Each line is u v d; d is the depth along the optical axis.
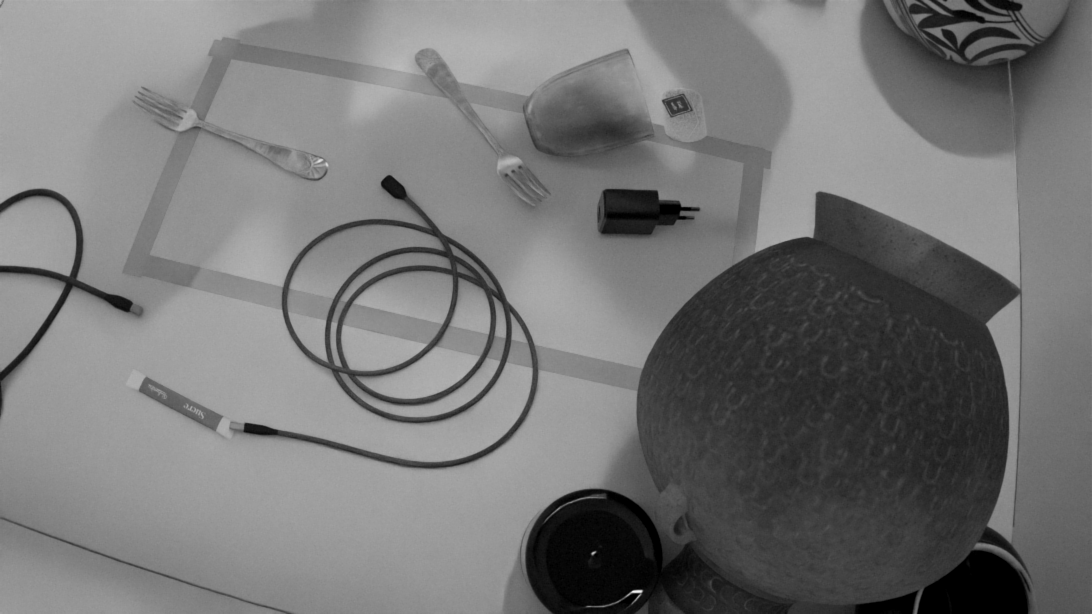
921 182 0.715
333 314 0.633
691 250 0.674
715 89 0.729
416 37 0.726
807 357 0.406
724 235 0.681
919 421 0.385
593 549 0.498
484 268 0.651
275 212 0.660
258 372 0.615
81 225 0.644
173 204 0.656
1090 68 0.621
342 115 0.694
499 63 0.722
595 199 0.683
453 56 0.721
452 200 0.674
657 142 0.706
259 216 0.658
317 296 0.639
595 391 0.630
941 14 0.654
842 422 0.388
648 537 0.500
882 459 0.382
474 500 0.596
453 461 0.600
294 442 0.600
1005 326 0.673
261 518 0.579
